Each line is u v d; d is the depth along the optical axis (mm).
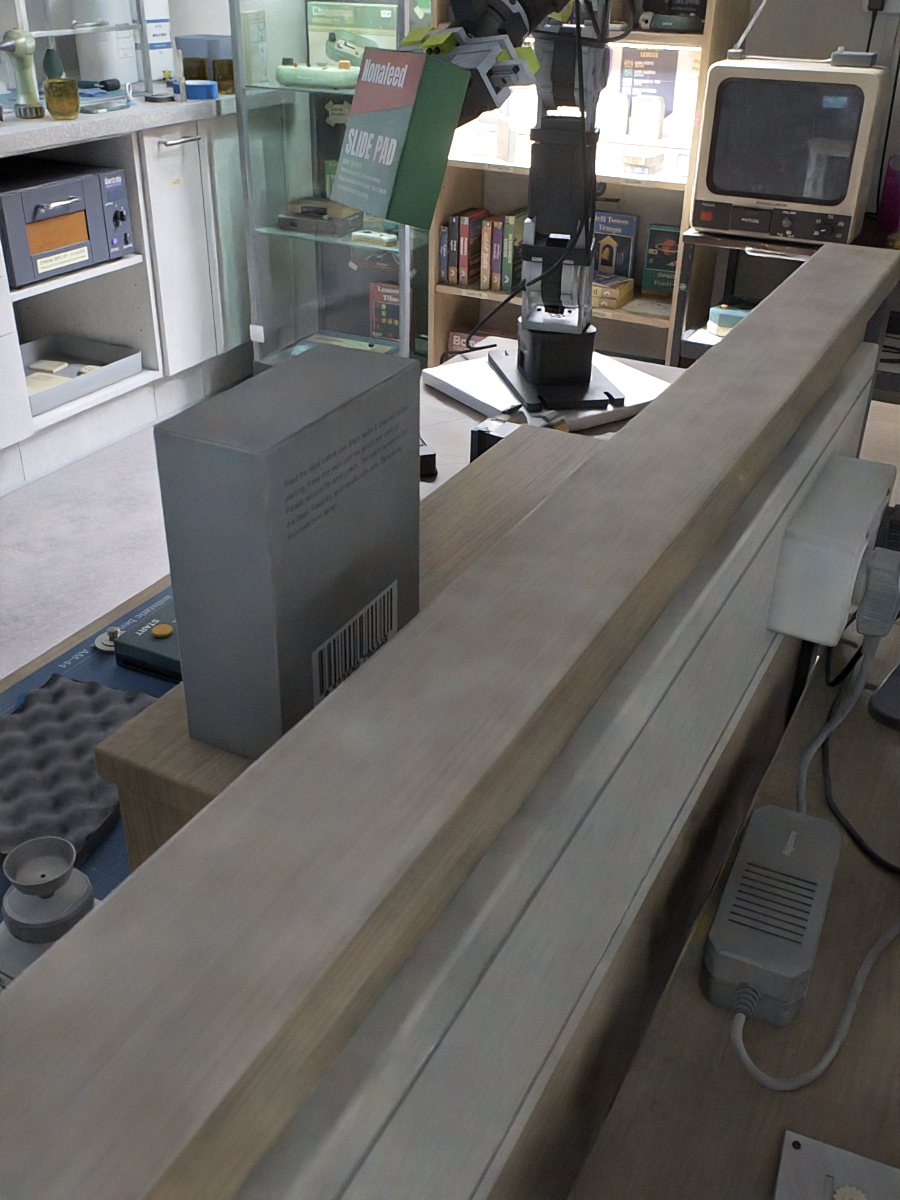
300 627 404
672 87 2920
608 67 1306
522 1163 535
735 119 2495
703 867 813
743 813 935
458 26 997
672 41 2612
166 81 3362
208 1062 236
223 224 3359
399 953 329
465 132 3108
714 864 858
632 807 500
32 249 2963
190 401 3525
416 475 459
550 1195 612
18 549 2700
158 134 3039
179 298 3268
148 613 935
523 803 399
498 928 368
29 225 3118
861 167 2406
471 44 984
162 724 444
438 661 367
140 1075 233
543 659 369
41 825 690
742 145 2510
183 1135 222
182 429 373
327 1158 287
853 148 2406
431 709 344
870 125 2365
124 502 2930
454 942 344
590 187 1302
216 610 399
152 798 427
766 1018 624
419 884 296
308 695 422
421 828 298
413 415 444
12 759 744
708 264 3010
